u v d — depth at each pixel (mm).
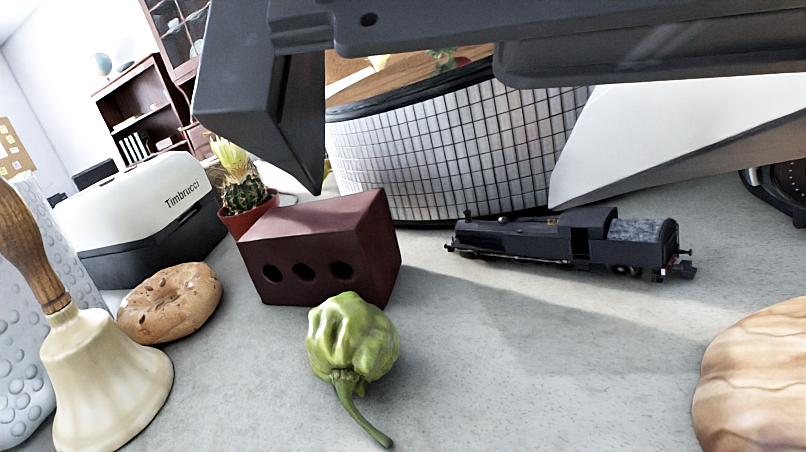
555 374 121
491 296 162
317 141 124
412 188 222
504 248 174
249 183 272
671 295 128
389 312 181
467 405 125
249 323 226
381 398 141
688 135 68
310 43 66
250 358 196
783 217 136
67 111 3730
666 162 72
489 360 136
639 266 134
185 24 2444
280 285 218
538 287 156
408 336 163
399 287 195
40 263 185
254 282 231
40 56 3561
